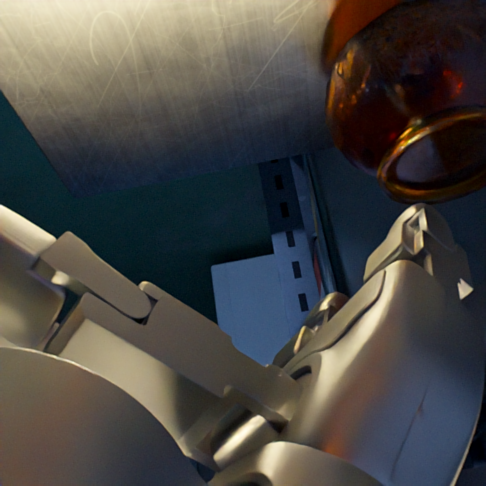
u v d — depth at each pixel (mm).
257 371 146
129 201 2104
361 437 127
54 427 82
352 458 123
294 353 229
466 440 138
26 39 381
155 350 129
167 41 397
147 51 402
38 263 129
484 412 974
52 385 88
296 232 728
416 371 141
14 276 129
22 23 370
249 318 2337
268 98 455
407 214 252
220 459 148
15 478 73
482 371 154
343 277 786
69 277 130
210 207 2204
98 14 373
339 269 793
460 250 229
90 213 2132
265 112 468
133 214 2174
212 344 143
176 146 487
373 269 211
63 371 91
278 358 244
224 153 503
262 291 2382
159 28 388
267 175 771
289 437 131
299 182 1013
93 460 81
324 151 880
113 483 81
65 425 83
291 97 458
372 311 157
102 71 411
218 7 380
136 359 128
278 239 726
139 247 2370
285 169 772
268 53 418
